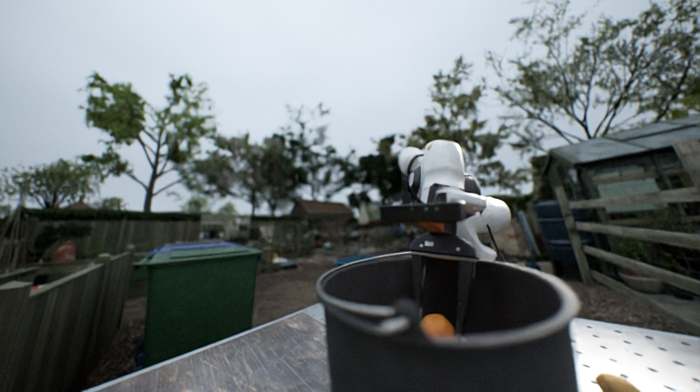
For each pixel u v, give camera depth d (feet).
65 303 2.685
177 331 2.832
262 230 19.214
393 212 0.906
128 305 7.862
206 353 1.398
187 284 3.082
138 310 7.438
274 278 13.061
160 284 2.811
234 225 22.920
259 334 1.701
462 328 0.779
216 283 3.423
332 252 25.681
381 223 38.010
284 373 1.199
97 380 3.626
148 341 2.569
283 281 12.242
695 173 2.811
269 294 9.697
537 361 0.316
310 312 2.199
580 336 1.256
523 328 0.679
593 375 0.926
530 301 0.652
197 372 1.188
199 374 1.170
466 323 0.932
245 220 25.740
